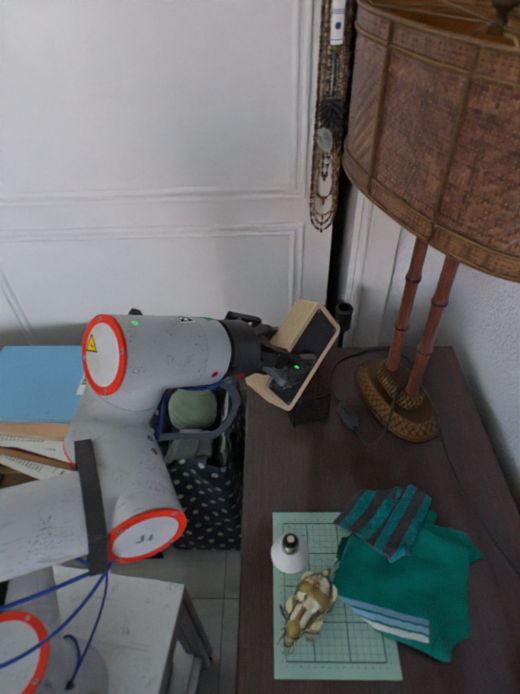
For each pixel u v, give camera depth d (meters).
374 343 1.336
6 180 1.054
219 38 0.854
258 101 0.928
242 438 1.308
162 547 0.459
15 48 0.870
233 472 1.145
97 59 0.881
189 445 1.114
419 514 0.784
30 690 0.541
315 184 1.038
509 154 0.453
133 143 0.991
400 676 0.641
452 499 0.822
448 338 1.211
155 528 0.430
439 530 0.773
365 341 1.331
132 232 1.141
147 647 0.750
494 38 0.633
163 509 0.418
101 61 0.883
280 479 0.862
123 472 0.437
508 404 0.905
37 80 0.908
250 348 0.551
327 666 0.652
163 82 0.907
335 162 1.013
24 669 0.556
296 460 0.889
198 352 0.489
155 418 1.185
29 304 1.313
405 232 1.098
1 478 1.158
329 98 0.922
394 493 0.794
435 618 0.682
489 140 0.461
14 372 1.198
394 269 1.173
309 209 1.093
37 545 0.387
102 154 1.008
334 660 0.657
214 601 1.243
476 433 0.917
